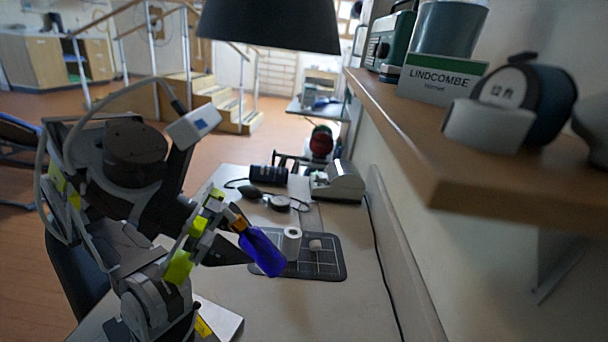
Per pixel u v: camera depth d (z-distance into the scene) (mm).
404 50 553
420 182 140
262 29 180
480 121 166
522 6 362
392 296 589
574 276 239
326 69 5572
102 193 287
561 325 242
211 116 294
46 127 256
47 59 4047
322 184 914
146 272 351
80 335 435
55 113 3455
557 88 176
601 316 212
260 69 5831
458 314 389
